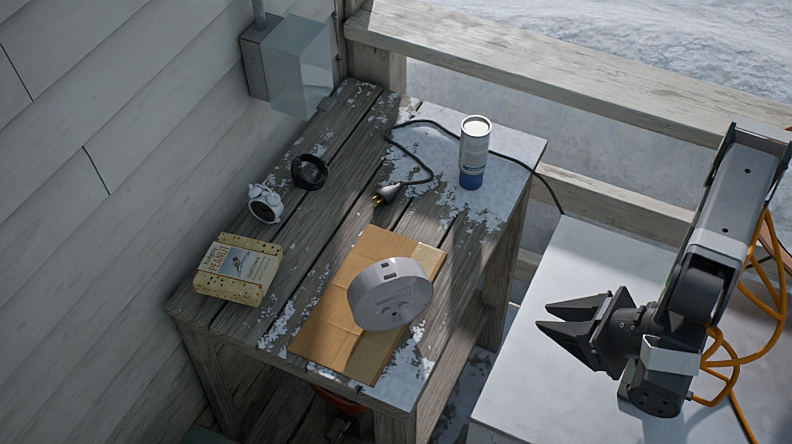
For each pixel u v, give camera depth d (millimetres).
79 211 1046
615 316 968
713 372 1189
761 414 1172
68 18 915
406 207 1451
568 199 1722
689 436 1149
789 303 1301
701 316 843
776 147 946
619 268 1343
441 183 1478
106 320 1189
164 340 1374
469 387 2062
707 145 1395
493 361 2112
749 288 1319
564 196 1721
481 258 1366
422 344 1255
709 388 1199
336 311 1288
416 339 1260
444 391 1818
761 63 1935
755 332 1264
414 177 1487
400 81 1723
